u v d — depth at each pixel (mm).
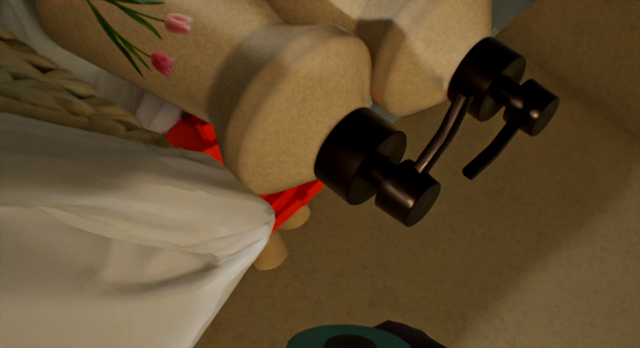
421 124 945
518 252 836
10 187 191
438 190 306
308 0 376
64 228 319
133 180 228
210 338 691
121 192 223
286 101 296
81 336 309
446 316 760
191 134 471
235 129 300
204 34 316
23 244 321
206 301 302
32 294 308
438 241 823
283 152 304
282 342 703
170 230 262
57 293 305
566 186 923
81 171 209
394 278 778
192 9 319
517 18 1066
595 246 866
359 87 313
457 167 906
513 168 925
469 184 891
